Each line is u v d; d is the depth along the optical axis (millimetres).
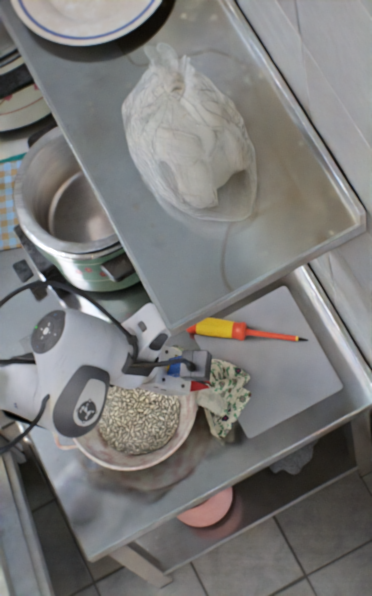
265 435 2080
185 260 1443
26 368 1868
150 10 1534
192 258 1443
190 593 2611
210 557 2630
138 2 1545
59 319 1790
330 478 2504
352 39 1088
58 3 1577
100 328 1818
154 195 1476
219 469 2073
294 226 1437
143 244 1457
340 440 2526
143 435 2083
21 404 1855
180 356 1907
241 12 1525
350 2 1033
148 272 1445
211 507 2429
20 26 1579
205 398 2011
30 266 2185
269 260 1428
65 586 2654
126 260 2044
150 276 1443
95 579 2649
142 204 1474
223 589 2604
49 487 2731
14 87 2131
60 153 2131
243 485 2525
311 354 2113
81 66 1547
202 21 1543
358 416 2155
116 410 2107
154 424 2087
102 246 2014
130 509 2073
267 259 1429
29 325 2206
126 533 2061
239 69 1513
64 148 2126
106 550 2061
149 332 1862
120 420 2096
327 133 1402
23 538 2547
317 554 2599
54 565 2672
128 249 1458
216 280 1429
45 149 2094
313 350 2114
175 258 1446
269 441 2076
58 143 2105
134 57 1540
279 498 2506
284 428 2080
